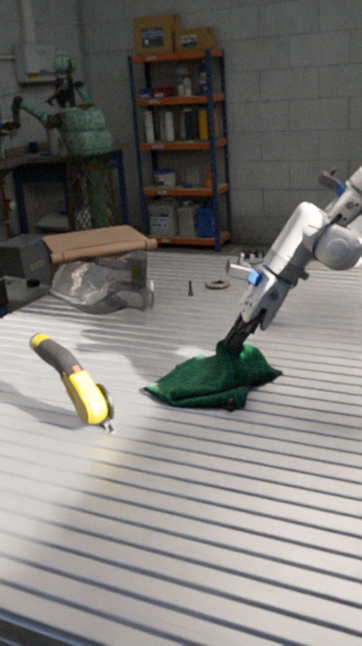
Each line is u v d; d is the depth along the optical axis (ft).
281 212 17.589
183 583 2.719
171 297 6.174
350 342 4.897
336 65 15.780
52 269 10.286
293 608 2.533
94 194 14.639
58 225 16.420
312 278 6.425
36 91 16.708
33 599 2.671
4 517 3.193
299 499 3.167
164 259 7.466
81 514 3.174
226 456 3.573
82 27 18.120
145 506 3.220
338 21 15.434
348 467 3.423
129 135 18.653
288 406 4.072
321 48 15.788
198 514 3.112
